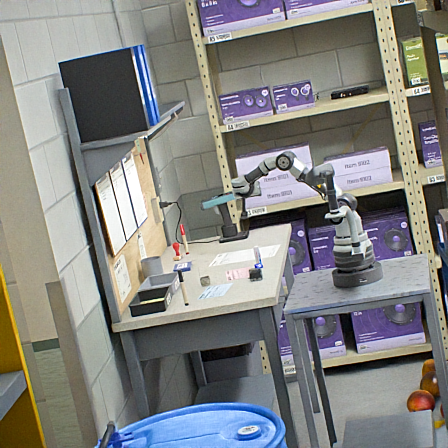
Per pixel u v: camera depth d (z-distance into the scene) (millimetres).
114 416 3969
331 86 5978
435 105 2794
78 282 3825
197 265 4759
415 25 5870
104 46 4920
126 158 4604
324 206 6114
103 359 3962
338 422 5204
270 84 6007
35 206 3571
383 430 4162
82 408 3696
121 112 3983
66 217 3824
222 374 5472
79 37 4488
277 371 4062
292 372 5819
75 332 3675
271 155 5626
